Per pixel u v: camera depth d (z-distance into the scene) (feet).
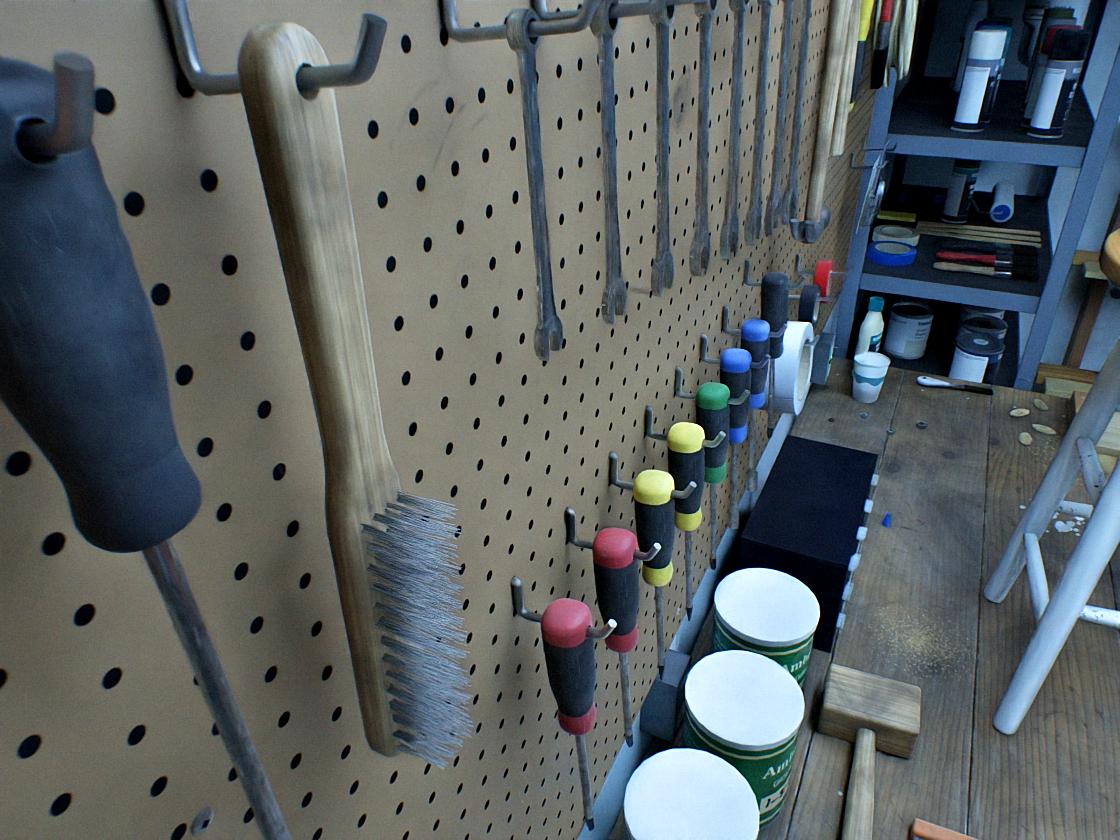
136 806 0.844
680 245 2.166
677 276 2.201
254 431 0.882
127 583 0.774
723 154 2.361
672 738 3.222
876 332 5.964
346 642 1.129
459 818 1.623
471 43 1.099
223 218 0.785
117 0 0.648
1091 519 2.988
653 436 2.219
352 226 0.745
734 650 3.172
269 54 0.628
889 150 5.354
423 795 1.452
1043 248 6.714
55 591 0.707
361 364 0.796
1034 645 3.252
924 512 4.762
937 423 5.615
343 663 1.133
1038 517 3.741
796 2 2.795
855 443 5.412
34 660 0.703
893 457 5.262
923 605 4.109
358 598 0.898
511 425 1.459
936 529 4.626
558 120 1.376
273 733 1.024
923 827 3.029
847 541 3.710
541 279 1.131
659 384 2.263
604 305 1.372
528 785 1.965
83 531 0.567
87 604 0.739
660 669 2.272
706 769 2.728
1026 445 5.362
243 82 0.641
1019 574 4.296
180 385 0.781
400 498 0.911
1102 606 4.088
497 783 1.773
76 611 0.730
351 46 0.894
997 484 4.991
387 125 0.976
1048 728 3.472
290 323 0.898
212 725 0.921
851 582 4.268
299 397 0.936
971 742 3.450
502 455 1.452
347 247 0.743
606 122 1.243
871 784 3.142
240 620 0.926
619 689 2.576
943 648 3.863
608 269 1.356
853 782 3.150
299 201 0.683
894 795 3.213
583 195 1.533
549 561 1.776
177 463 0.585
